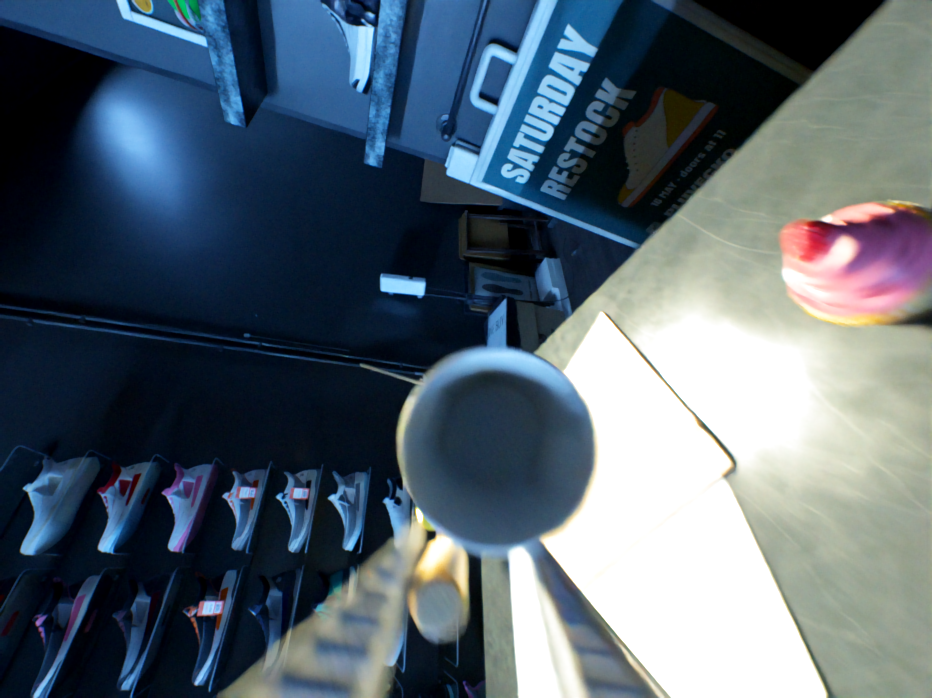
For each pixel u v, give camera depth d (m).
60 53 2.303
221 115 2.631
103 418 1.471
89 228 1.865
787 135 0.262
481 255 2.643
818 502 0.212
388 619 0.106
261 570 1.387
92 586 1.130
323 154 2.781
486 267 2.637
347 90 1.191
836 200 0.228
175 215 2.072
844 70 0.235
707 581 0.264
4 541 1.209
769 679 0.220
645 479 0.327
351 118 1.266
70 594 1.106
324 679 0.088
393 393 1.946
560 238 2.649
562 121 1.172
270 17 1.029
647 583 0.311
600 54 1.017
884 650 0.179
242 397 1.686
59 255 1.746
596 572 0.366
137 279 1.810
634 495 0.336
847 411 0.206
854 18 1.044
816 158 0.242
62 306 1.635
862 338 0.205
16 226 1.750
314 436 1.701
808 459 0.220
